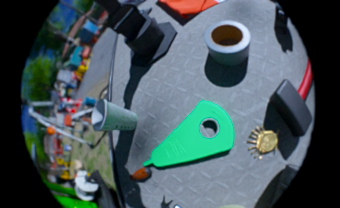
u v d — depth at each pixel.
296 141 0.098
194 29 0.289
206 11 0.285
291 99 0.098
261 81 0.168
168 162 0.212
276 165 0.112
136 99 0.333
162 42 0.331
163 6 0.439
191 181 0.190
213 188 0.163
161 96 0.286
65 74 3.995
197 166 0.194
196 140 0.196
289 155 0.100
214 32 0.207
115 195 1.459
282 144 0.118
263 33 0.174
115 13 0.215
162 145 0.229
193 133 0.203
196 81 0.245
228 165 0.165
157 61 0.330
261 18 0.178
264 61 0.169
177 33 0.320
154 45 0.324
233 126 0.181
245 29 0.160
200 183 0.179
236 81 0.197
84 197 0.829
